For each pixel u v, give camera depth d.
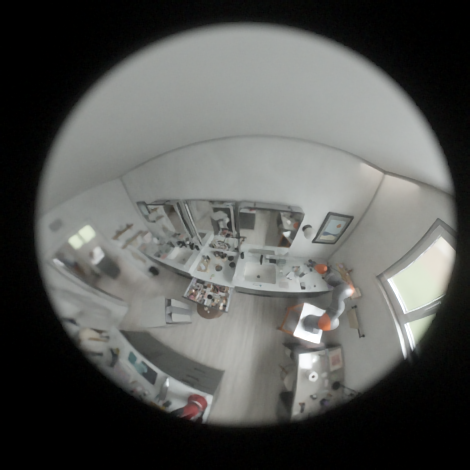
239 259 1.523
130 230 1.350
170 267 1.526
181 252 1.769
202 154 0.726
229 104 0.201
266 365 0.596
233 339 0.998
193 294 1.185
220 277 1.384
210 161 0.765
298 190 0.801
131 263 1.317
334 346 0.419
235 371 0.517
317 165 0.620
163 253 1.515
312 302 1.375
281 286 1.121
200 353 0.717
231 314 1.385
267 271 1.496
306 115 0.219
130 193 1.192
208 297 1.171
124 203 1.159
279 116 0.275
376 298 0.349
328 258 1.335
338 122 0.183
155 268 1.838
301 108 0.183
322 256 1.326
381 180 0.446
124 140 0.190
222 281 1.329
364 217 0.727
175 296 1.534
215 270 1.485
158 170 0.863
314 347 0.510
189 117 0.245
